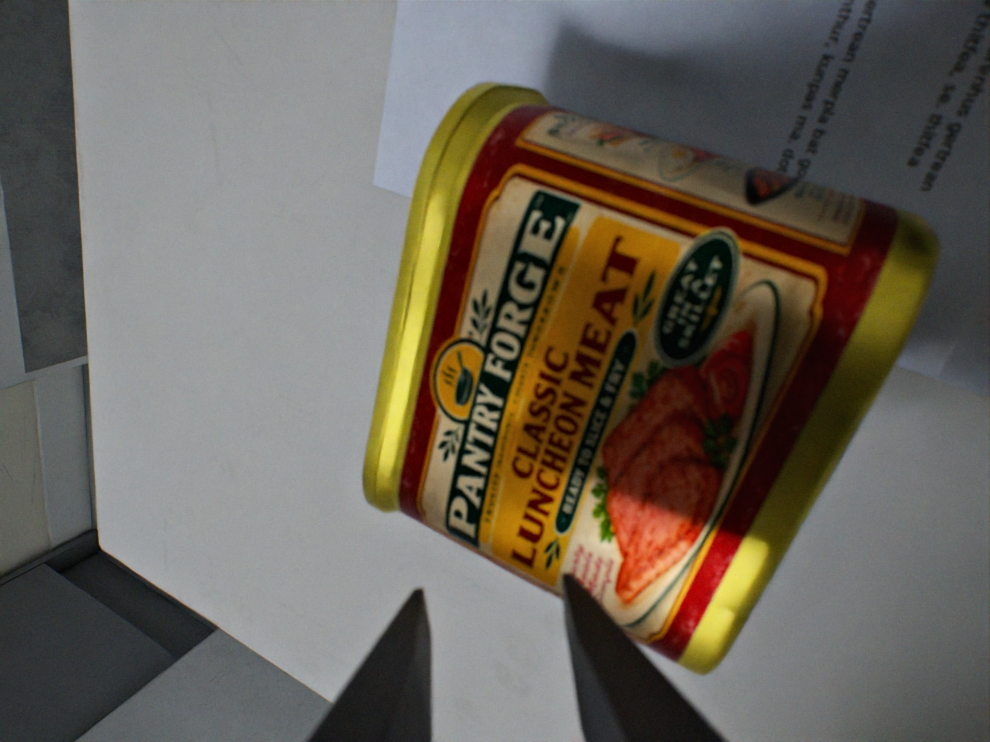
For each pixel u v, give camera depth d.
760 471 0.110
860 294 0.097
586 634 0.088
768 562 0.114
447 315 0.127
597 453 0.122
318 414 0.230
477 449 0.134
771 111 0.141
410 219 0.122
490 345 0.125
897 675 0.168
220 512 0.272
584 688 0.089
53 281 1.320
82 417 1.642
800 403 0.103
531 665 0.222
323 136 0.194
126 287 0.254
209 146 0.214
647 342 0.111
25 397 1.503
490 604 0.222
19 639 1.468
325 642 0.268
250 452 0.252
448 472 0.139
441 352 0.130
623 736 0.072
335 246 0.204
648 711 0.074
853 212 0.104
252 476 0.256
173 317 0.248
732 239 0.103
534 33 0.158
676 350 0.109
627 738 0.071
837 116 0.136
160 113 0.219
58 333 1.368
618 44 0.151
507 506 0.135
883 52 0.130
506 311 0.121
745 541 0.115
